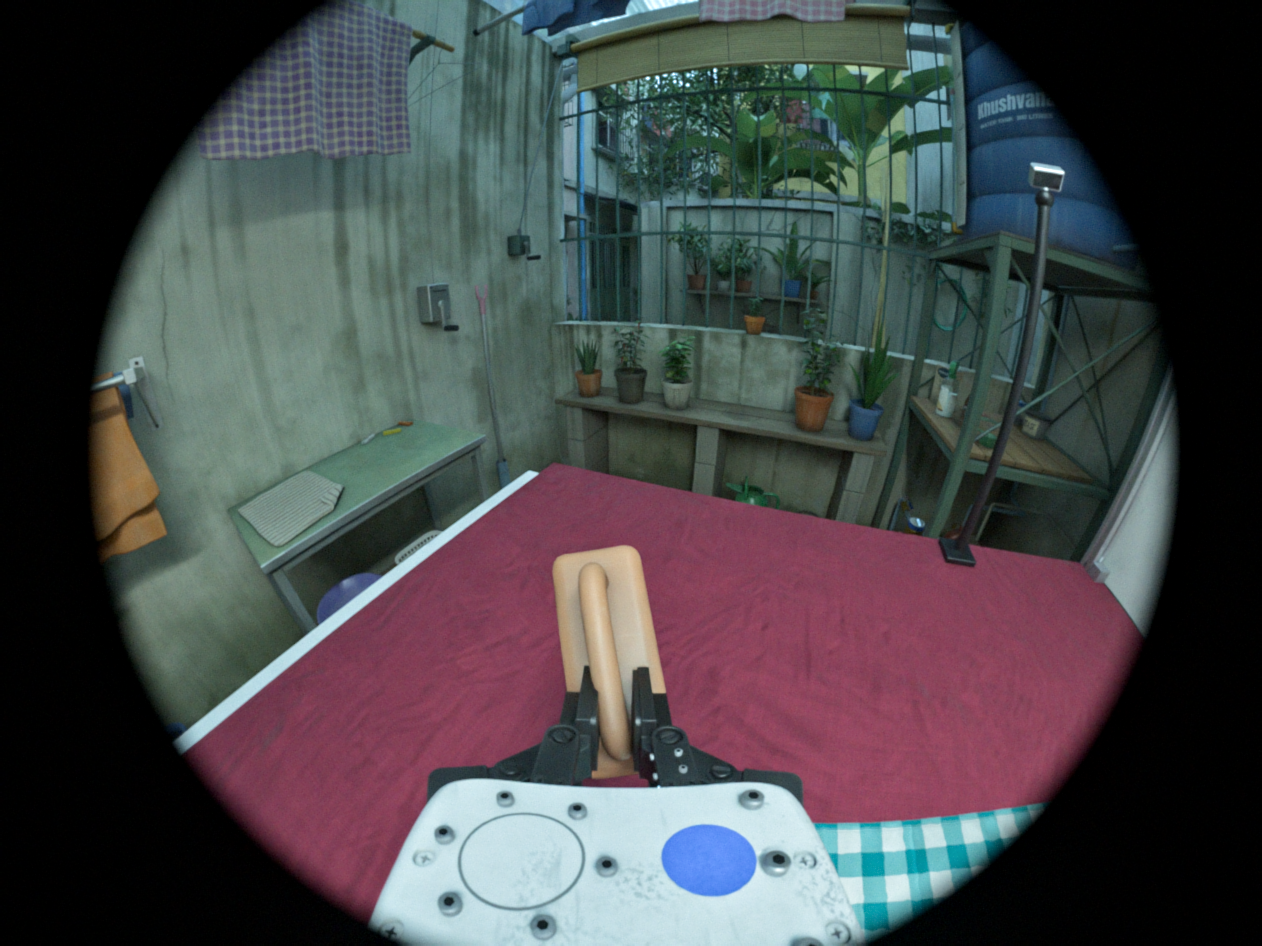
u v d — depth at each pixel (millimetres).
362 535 1246
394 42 572
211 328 625
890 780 219
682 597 472
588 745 106
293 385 915
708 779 89
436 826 54
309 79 437
